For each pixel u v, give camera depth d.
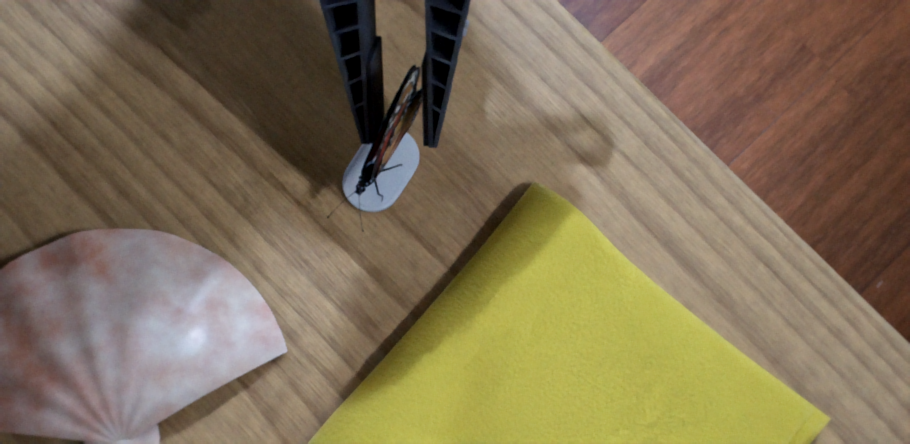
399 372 0.511
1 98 0.541
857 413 0.525
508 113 0.546
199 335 0.510
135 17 0.550
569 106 0.547
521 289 0.518
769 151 1.464
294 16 0.552
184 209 0.534
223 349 0.512
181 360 0.507
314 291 0.529
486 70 0.549
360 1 0.481
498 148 0.543
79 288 0.508
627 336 0.523
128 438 0.512
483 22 0.554
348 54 0.493
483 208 0.538
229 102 0.544
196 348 0.509
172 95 0.543
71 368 0.500
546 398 0.518
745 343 0.530
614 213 0.539
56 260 0.519
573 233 0.520
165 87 0.544
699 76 1.479
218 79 0.545
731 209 0.541
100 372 0.501
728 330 0.531
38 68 0.544
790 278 0.536
